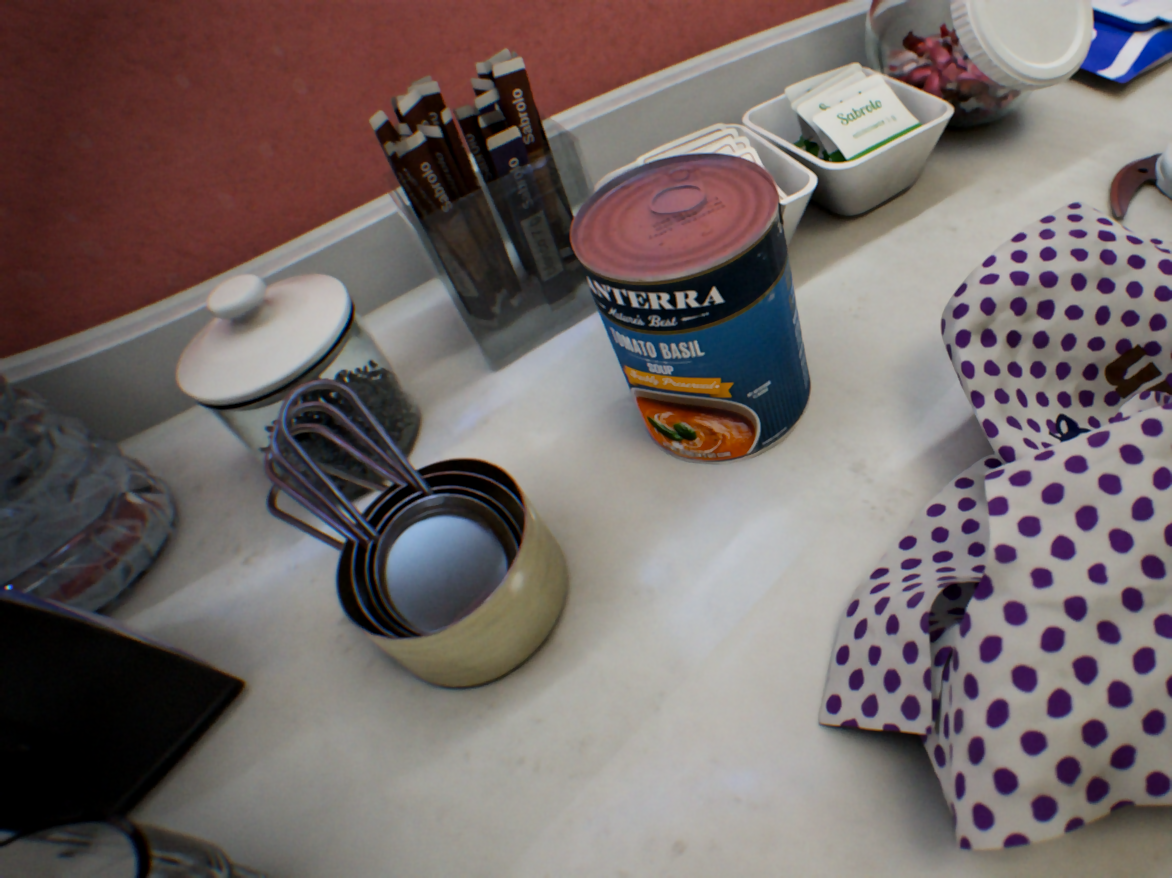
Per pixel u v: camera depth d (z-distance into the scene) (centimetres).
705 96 53.6
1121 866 23.3
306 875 23.3
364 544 26.6
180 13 31.9
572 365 41.0
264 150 37.1
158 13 31.4
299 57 36.0
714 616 30.6
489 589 29.8
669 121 52.8
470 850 24.0
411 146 33.9
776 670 29.0
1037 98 59.6
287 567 32.2
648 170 33.7
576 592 31.4
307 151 38.7
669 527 33.7
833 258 46.3
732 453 35.7
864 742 26.9
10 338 33.9
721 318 30.2
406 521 28.6
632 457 36.5
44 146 31.3
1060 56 47.8
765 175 32.7
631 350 31.4
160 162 34.1
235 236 38.1
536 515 30.0
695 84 52.5
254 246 39.1
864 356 40.5
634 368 32.3
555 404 39.0
